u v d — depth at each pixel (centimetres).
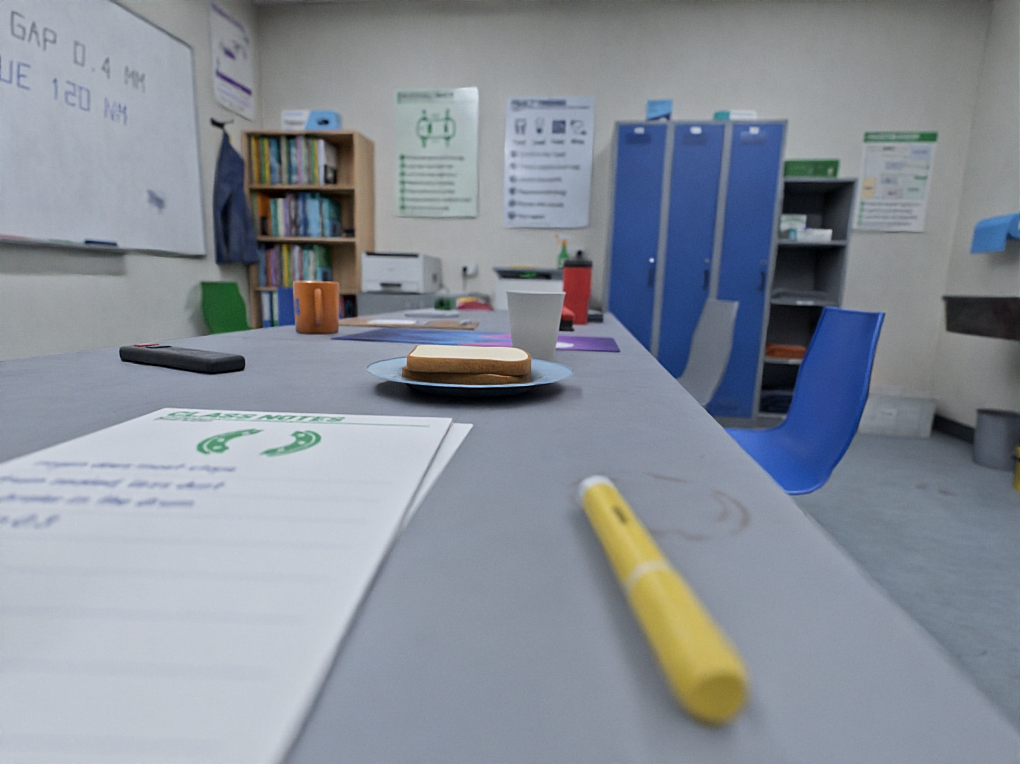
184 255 315.2
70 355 65.1
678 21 340.6
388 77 369.6
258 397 45.2
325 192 376.9
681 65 344.5
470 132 367.2
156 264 297.4
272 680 13.0
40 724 11.6
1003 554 178.8
